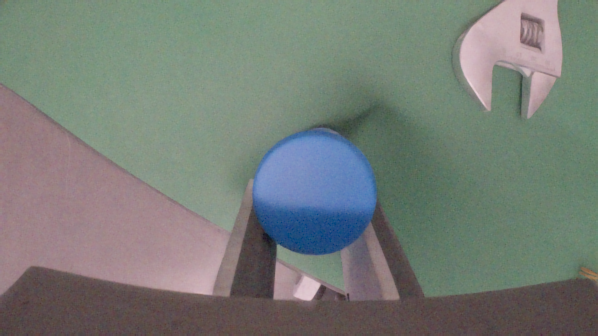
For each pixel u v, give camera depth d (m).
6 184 1.083
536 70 0.132
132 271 1.067
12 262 1.135
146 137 0.164
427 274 0.162
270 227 0.067
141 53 0.159
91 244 1.071
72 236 1.076
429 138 0.153
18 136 1.047
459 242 0.158
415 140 0.154
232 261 0.062
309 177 0.065
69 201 1.057
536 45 0.134
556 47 0.128
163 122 0.163
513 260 0.157
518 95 0.146
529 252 0.156
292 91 0.156
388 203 0.159
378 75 0.151
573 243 0.153
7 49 0.166
